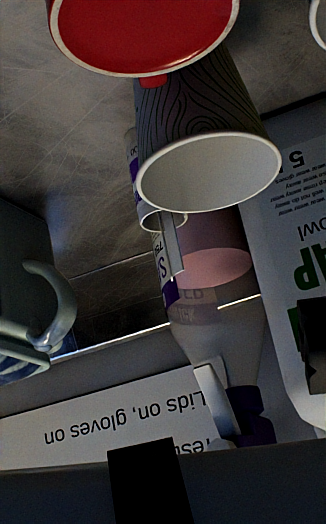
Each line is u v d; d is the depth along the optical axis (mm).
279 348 494
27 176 577
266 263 513
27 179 580
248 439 527
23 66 465
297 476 127
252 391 559
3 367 556
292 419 625
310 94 540
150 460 133
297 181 520
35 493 131
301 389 474
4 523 127
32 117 513
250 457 132
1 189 587
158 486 126
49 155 557
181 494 124
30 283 580
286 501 123
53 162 566
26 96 492
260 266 519
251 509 123
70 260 714
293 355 482
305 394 473
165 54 340
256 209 529
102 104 513
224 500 125
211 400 535
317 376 168
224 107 394
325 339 162
